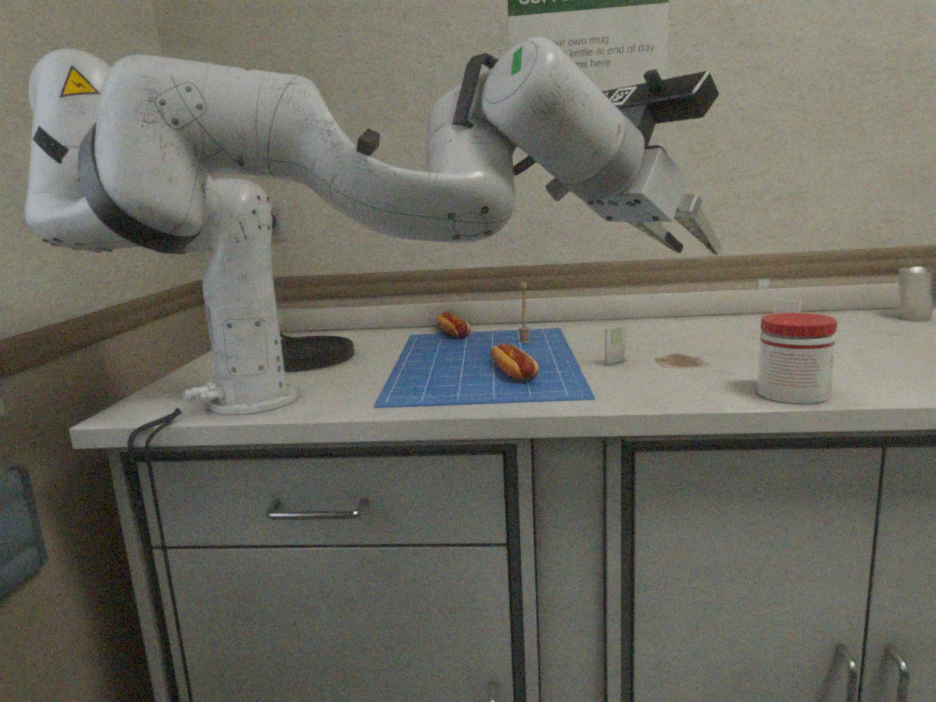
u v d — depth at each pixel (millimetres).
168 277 1342
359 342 1311
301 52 1324
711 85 562
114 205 504
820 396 822
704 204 1330
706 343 1146
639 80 1282
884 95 1255
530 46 503
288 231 1407
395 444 899
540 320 1397
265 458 936
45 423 983
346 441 868
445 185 508
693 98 553
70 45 1071
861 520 881
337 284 1427
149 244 533
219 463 941
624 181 563
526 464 898
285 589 983
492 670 987
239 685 1032
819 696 951
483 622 968
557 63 493
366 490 932
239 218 861
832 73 1253
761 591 919
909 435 839
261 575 980
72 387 1044
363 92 1332
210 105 511
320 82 1334
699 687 964
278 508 951
